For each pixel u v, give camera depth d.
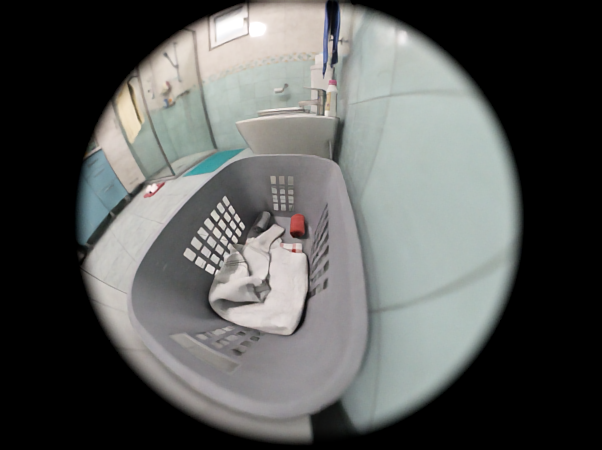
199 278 0.250
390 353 0.062
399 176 0.109
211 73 0.727
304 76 0.830
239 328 0.218
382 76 0.094
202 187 0.272
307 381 0.065
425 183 0.072
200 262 0.397
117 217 0.601
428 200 0.069
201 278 0.257
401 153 0.101
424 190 0.073
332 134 0.428
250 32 0.401
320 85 0.585
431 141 0.057
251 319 0.234
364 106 0.185
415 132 0.073
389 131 0.118
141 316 0.067
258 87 0.943
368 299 0.141
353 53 0.165
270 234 0.454
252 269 0.358
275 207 0.612
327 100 0.343
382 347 0.076
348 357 0.069
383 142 0.137
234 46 0.507
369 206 0.190
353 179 0.289
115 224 0.522
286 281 0.318
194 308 0.191
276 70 0.790
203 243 0.278
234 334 0.177
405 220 0.099
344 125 0.389
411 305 0.067
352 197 0.291
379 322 0.100
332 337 0.110
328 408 0.084
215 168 1.025
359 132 0.234
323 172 0.381
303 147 0.492
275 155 0.393
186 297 0.191
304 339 0.166
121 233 0.453
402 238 0.101
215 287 0.254
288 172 0.427
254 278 0.299
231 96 1.007
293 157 0.390
